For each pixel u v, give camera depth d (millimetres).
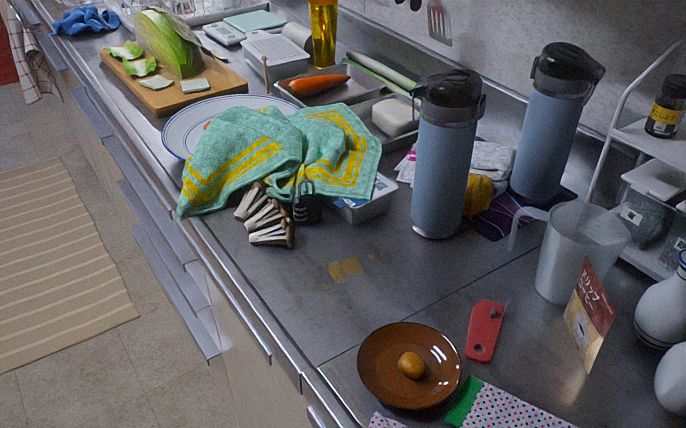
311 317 737
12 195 2369
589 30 889
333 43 1334
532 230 880
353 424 611
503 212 912
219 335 1207
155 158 1034
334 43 1338
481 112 726
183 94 1192
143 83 1216
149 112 1180
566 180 989
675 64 766
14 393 1619
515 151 1000
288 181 911
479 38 1093
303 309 748
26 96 2149
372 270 807
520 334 716
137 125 1136
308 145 989
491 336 704
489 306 744
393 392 639
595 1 864
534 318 737
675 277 649
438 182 785
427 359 676
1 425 1540
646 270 786
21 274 1997
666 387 609
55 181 2448
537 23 967
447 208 813
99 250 2093
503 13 1022
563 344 703
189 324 1343
